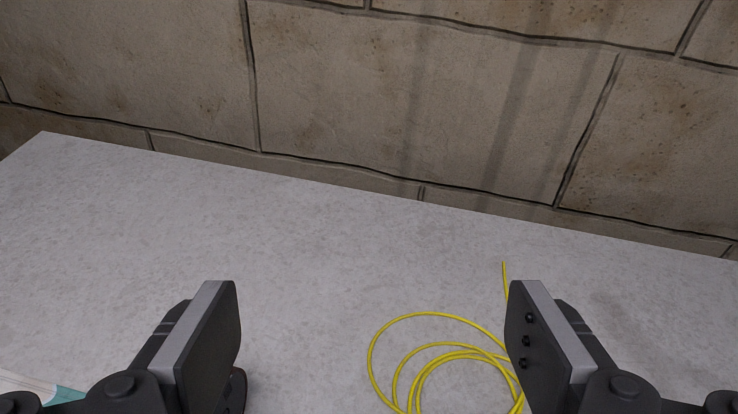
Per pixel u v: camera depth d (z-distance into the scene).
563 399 0.091
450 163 0.780
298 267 0.596
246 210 0.668
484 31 0.627
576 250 0.654
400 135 0.765
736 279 0.632
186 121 0.845
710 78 0.600
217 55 0.741
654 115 0.649
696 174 0.693
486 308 0.568
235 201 0.681
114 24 0.744
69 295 0.539
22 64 0.841
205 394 0.101
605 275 0.622
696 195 0.716
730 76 0.592
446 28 0.635
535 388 0.104
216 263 0.592
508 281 0.603
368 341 0.523
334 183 0.865
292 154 0.842
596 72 0.629
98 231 0.618
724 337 0.558
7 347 0.484
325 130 0.791
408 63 0.681
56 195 0.664
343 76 0.717
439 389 0.486
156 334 0.105
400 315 0.552
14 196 0.656
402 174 0.817
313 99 0.756
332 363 0.500
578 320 0.109
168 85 0.801
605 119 0.670
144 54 0.770
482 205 0.823
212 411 0.105
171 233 0.625
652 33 0.581
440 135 0.749
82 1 0.728
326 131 0.792
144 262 0.584
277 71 0.737
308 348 0.511
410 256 0.624
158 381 0.089
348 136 0.789
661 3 0.556
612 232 0.799
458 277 0.602
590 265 0.634
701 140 0.657
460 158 0.769
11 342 0.489
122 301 0.539
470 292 0.585
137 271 0.573
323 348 0.513
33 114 0.920
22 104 0.909
